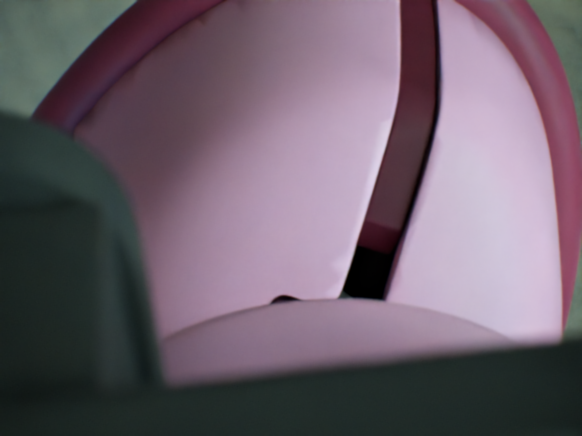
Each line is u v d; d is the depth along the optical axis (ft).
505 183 0.523
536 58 0.592
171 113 0.538
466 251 0.515
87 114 0.598
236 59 0.540
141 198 0.519
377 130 0.510
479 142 0.521
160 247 0.508
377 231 0.513
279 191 0.505
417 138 0.515
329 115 0.510
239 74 0.532
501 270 0.521
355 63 0.523
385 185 0.511
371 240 0.515
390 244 0.516
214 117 0.521
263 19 0.554
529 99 0.583
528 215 0.529
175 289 0.504
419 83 0.526
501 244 0.521
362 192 0.508
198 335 0.402
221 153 0.511
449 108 0.521
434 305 0.512
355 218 0.507
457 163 0.515
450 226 0.514
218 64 0.543
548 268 0.537
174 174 0.515
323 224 0.506
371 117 0.511
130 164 0.535
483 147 0.521
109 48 0.592
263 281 0.503
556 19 1.213
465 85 0.535
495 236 0.519
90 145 0.574
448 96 0.524
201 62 0.551
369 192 0.508
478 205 0.517
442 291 0.513
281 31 0.543
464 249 0.515
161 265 0.507
